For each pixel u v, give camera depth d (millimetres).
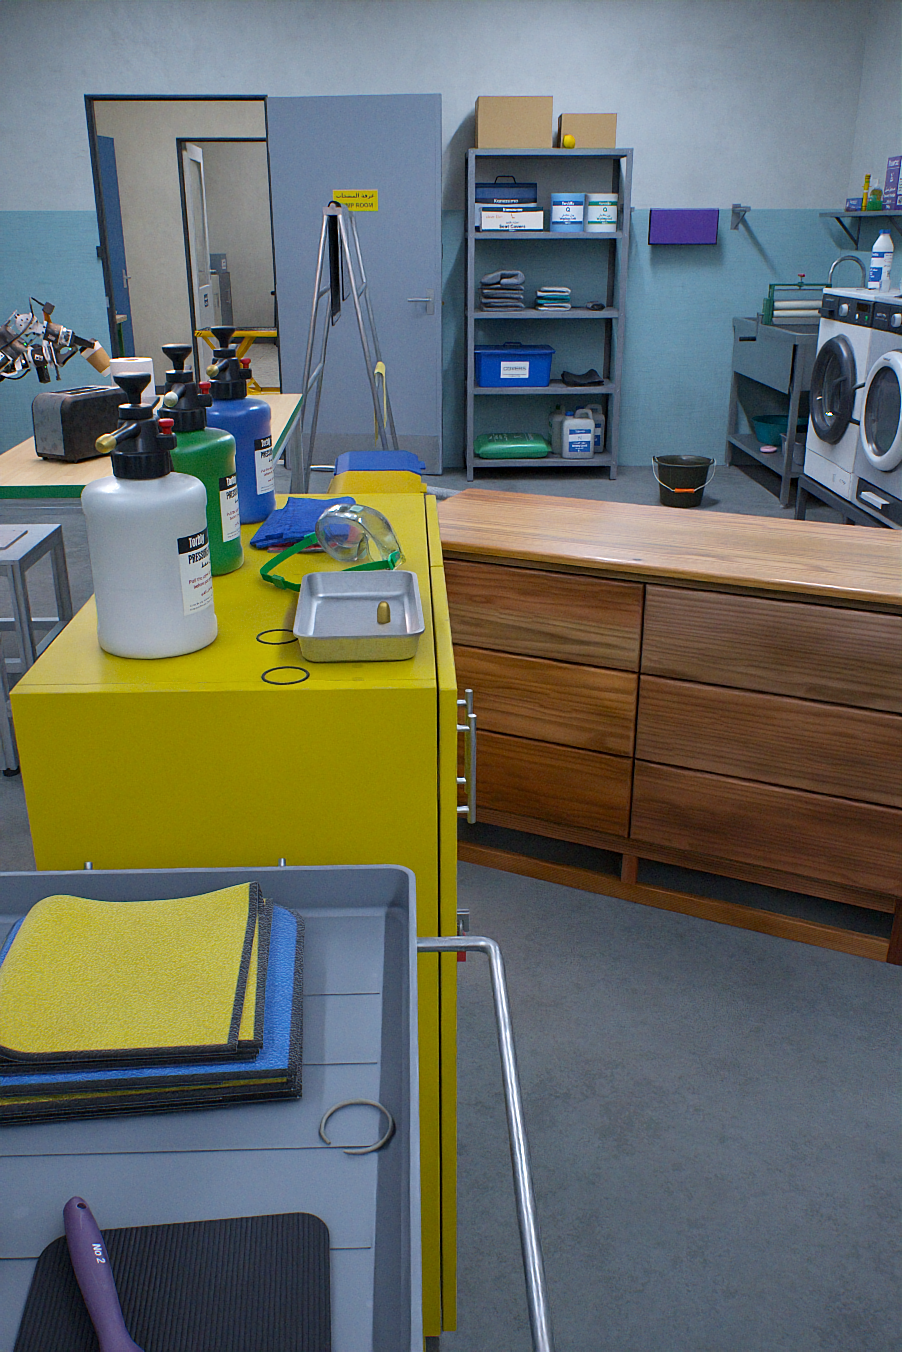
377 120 6242
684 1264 1660
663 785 2390
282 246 6577
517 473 6970
